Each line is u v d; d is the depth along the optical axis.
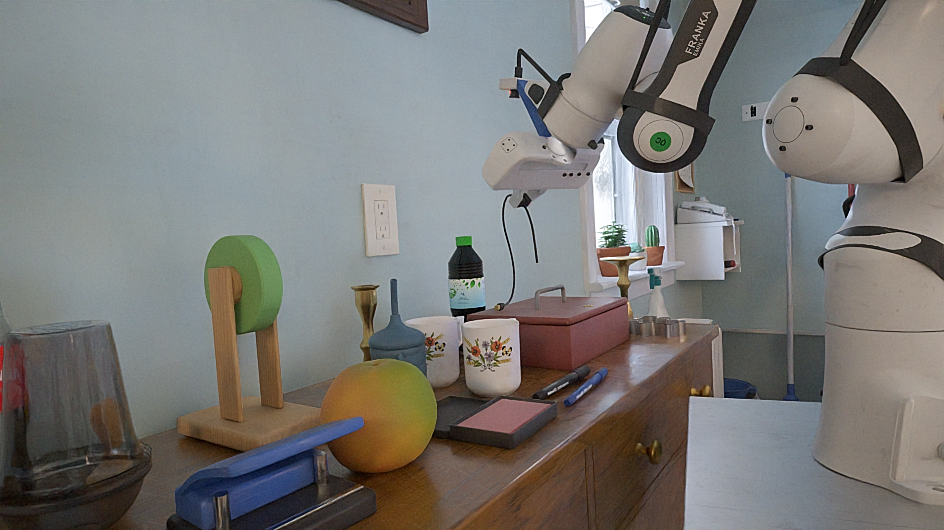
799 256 2.669
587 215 1.684
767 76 2.685
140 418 0.660
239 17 0.775
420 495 0.450
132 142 0.658
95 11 0.629
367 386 0.477
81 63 0.617
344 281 0.922
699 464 0.589
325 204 0.893
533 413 0.592
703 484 0.543
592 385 0.713
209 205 0.734
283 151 0.830
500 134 1.329
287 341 0.829
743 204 2.787
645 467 0.772
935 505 0.479
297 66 0.853
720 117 2.815
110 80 0.640
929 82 0.467
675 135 0.634
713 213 2.464
